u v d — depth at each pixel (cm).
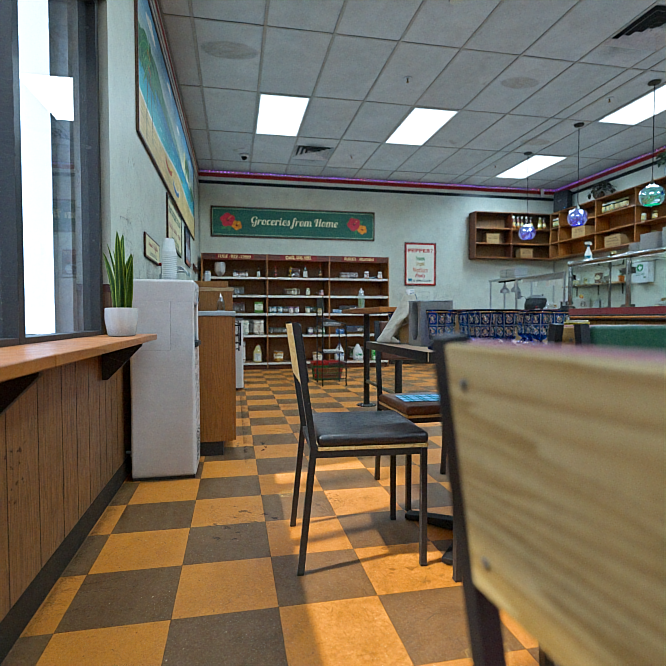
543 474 28.7
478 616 39.7
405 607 141.3
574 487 26.3
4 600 120.8
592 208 843.3
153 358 250.0
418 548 177.5
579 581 27.1
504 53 455.4
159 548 177.8
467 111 584.2
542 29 418.2
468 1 381.0
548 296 946.6
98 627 132.4
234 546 179.3
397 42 436.8
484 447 34.6
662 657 22.4
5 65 136.4
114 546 179.4
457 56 461.0
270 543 181.6
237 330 558.6
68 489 167.8
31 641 126.7
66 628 132.0
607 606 25.3
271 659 119.8
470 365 34.7
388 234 878.6
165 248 265.3
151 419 250.9
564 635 29.2
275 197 836.6
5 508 121.7
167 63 422.5
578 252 878.4
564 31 421.4
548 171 823.5
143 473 251.0
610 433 23.3
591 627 26.8
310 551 175.3
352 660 119.4
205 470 269.0
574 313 380.1
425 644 125.3
